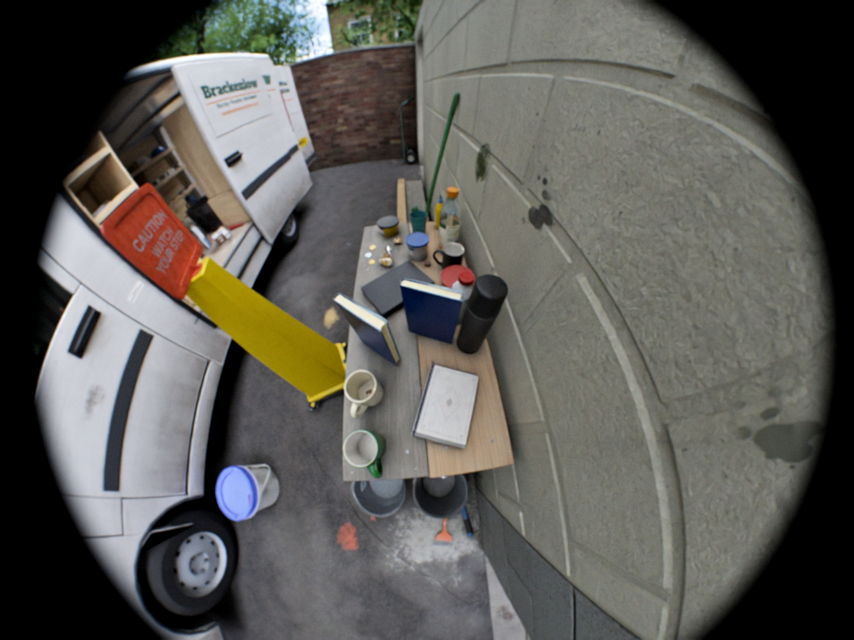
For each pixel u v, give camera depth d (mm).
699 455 90
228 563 563
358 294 680
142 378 459
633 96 85
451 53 483
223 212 1106
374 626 580
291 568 710
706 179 65
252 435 1071
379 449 389
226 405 1144
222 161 765
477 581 744
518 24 144
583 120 158
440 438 456
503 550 551
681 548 74
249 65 572
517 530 467
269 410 1160
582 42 88
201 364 824
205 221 1120
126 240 151
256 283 1711
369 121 2615
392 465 442
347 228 2091
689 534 72
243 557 676
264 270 1798
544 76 175
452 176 891
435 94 943
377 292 650
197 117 451
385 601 675
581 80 127
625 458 173
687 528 77
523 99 245
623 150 128
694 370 106
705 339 96
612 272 191
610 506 180
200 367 814
